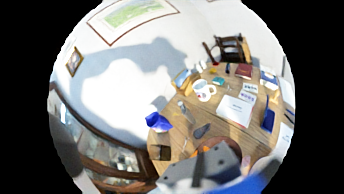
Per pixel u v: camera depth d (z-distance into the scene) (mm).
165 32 377
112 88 366
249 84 233
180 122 402
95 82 281
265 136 88
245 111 202
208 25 492
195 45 544
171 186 51
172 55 489
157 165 305
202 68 590
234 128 210
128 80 408
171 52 475
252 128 152
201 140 274
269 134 73
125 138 525
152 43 381
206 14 342
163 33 376
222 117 271
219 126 259
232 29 325
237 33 321
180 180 52
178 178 57
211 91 390
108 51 255
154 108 579
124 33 241
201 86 394
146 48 380
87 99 270
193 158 90
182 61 550
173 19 332
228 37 475
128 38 284
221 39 580
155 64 459
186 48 517
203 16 395
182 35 445
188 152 273
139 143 618
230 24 274
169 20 328
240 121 201
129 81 414
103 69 286
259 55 272
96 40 151
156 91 538
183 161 96
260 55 256
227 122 247
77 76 163
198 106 391
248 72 244
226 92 320
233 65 371
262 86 164
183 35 449
